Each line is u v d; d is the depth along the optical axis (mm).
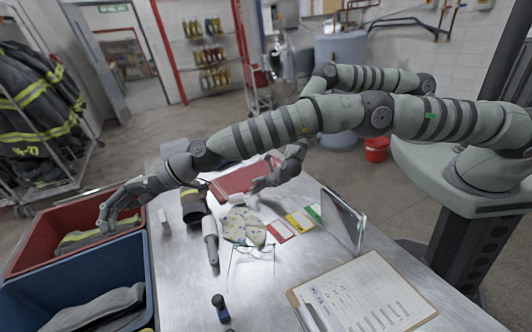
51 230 1334
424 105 501
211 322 634
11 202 2643
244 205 1023
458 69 2451
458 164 719
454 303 606
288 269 741
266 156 908
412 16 2664
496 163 628
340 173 2741
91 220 1461
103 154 3991
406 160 916
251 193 1002
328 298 647
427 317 583
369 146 2744
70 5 4314
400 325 574
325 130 502
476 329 557
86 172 3505
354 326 583
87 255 1045
